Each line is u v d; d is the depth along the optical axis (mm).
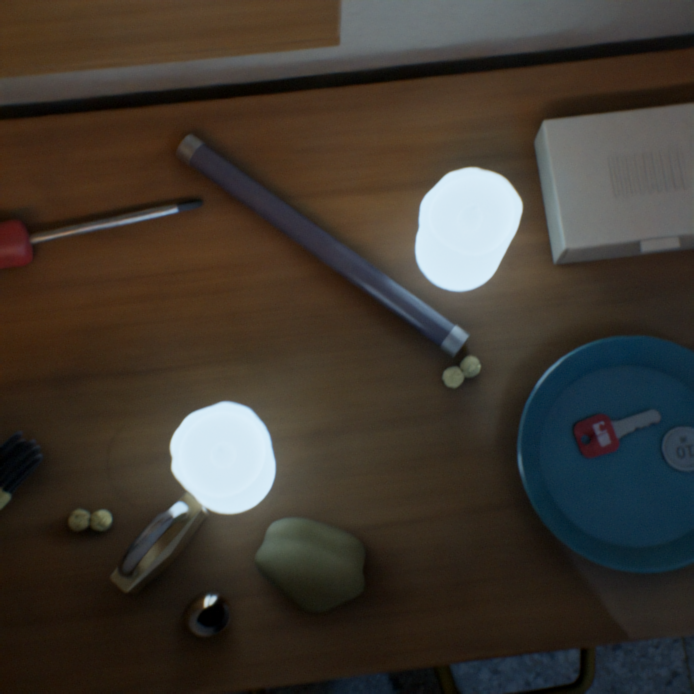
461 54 823
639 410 747
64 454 739
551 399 744
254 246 769
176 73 799
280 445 743
